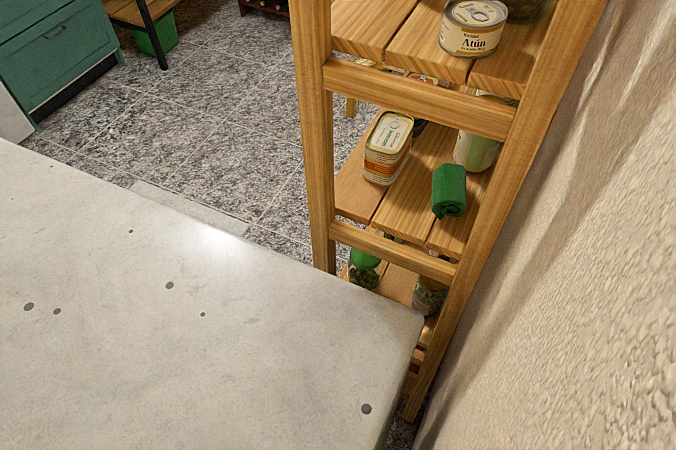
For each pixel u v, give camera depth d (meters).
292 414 0.588
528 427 0.208
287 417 0.586
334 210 0.801
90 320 0.669
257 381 0.613
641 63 0.266
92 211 0.789
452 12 0.510
